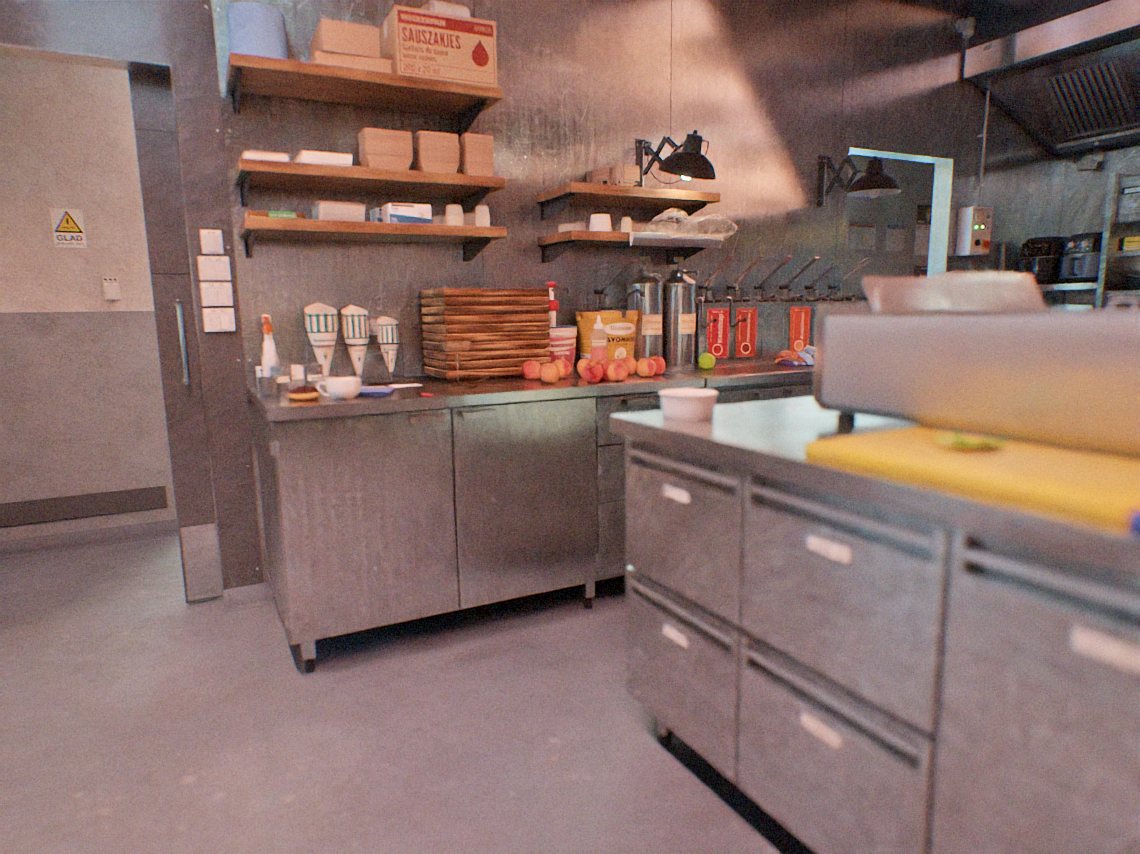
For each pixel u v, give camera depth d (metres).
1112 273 4.361
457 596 2.547
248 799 1.791
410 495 2.417
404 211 2.748
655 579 1.808
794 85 3.869
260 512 2.938
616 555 2.832
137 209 3.673
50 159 3.486
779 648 1.431
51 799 1.805
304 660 2.411
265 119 2.750
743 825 1.673
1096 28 3.775
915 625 1.148
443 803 1.764
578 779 1.845
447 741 2.017
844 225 4.173
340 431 2.284
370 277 3.007
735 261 3.853
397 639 2.650
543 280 3.364
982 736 1.064
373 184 2.753
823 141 4.014
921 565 1.129
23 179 3.450
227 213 2.736
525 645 2.586
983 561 1.038
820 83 3.947
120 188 3.628
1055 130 4.880
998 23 4.220
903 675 1.177
